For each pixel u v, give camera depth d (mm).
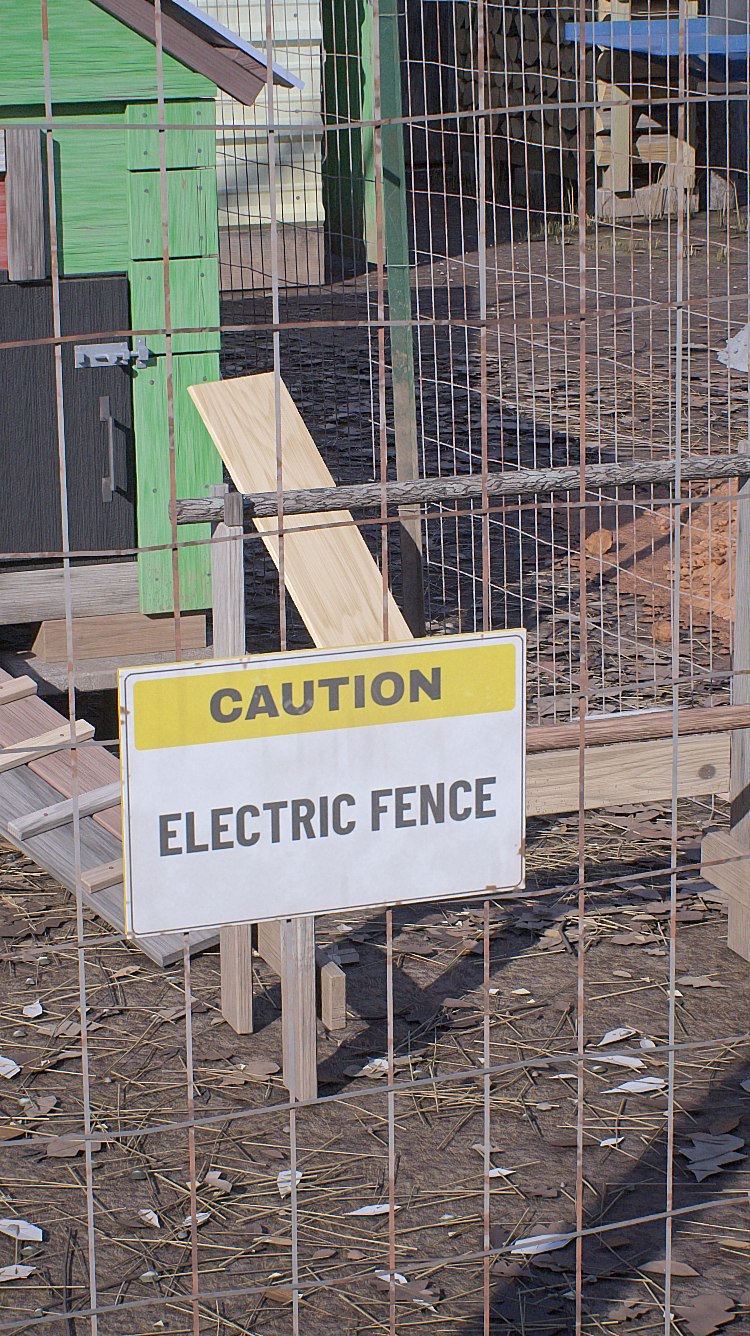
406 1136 3771
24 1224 3530
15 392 5155
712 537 6734
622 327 9532
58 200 5122
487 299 10087
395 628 5233
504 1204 3585
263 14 10129
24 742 4684
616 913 4519
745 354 8811
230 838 1494
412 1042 4055
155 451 5260
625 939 4401
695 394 8451
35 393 5167
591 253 11096
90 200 5139
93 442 5220
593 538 6649
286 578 5139
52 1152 3720
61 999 4211
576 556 6622
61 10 5049
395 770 1515
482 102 1462
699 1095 3880
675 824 1586
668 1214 1636
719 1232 3511
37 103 5042
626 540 6770
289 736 1492
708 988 4228
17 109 5063
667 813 4962
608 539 6641
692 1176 3654
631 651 5887
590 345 9226
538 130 12504
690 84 11949
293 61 10201
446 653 1509
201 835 1489
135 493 5282
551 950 4373
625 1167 3679
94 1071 3974
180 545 1454
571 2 12099
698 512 6865
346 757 1504
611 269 10707
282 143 10254
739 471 4146
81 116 5101
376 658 1497
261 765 1491
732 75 11446
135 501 5287
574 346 9211
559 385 8596
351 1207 3582
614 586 6404
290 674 1484
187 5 5052
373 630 5201
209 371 5259
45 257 5123
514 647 1520
